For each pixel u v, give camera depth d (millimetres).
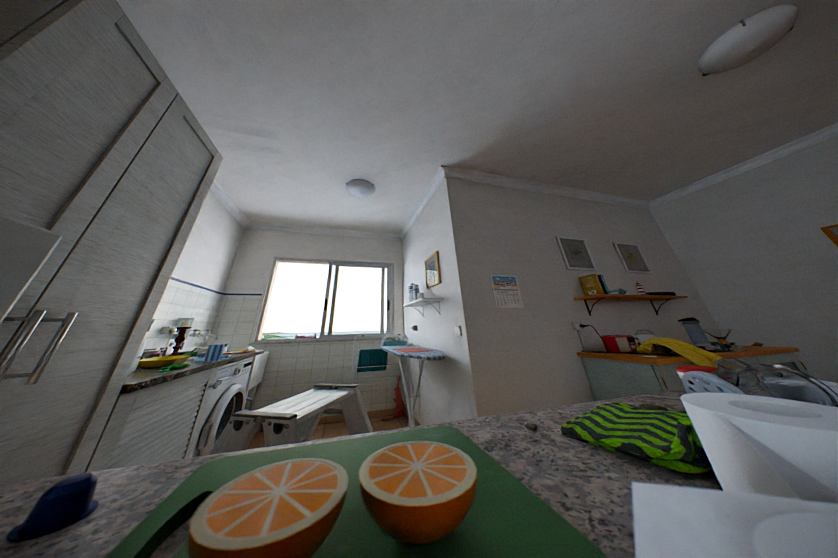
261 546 99
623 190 2323
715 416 168
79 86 506
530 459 230
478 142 1675
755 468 150
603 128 1581
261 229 2847
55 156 476
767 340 1799
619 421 282
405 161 1847
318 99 1336
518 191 2119
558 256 1892
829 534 71
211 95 1299
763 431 151
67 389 537
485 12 984
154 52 1095
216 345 1209
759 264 1865
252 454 228
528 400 1325
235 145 1649
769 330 1794
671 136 1663
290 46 1084
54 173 477
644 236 2339
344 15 982
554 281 1765
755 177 1922
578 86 1299
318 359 2412
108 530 158
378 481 139
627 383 1261
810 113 1505
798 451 141
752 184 1933
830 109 1480
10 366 434
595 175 2079
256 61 1141
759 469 149
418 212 2575
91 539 151
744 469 154
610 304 1814
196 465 233
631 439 237
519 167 1950
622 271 2020
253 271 2617
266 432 665
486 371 1333
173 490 197
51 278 486
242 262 2627
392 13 980
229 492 132
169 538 150
